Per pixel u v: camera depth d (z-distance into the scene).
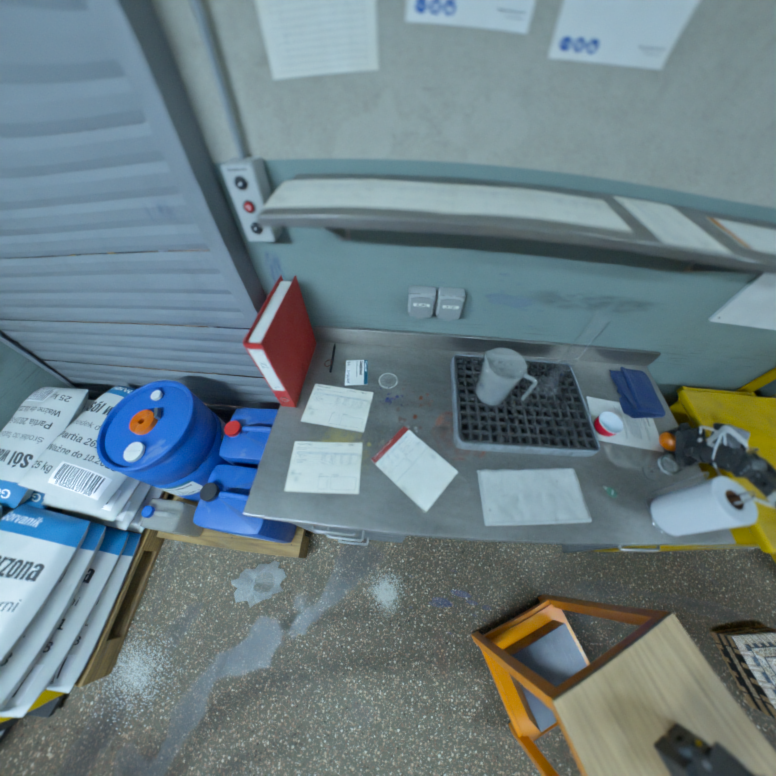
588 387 0.956
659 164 0.511
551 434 0.842
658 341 0.925
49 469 0.949
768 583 1.231
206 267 0.786
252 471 1.070
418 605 1.242
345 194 0.517
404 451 0.808
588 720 0.510
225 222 0.672
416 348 1.058
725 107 0.420
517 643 1.027
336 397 0.922
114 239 0.724
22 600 0.761
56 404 1.166
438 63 0.435
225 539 1.273
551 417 0.829
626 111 0.452
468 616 1.214
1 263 0.796
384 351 1.047
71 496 0.949
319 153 0.572
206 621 1.171
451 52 0.420
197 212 0.611
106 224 0.687
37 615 0.795
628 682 0.545
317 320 1.002
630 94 0.430
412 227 0.465
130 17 0.350
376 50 0.425
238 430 1.144
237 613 1.199
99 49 0.403
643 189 0.556
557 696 0.543
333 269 0.820
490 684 1.059
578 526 0.687
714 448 0.638
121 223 0.685
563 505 0.717
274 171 0.606
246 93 0.483
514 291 0.827
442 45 0.413
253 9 0.383
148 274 0.824
